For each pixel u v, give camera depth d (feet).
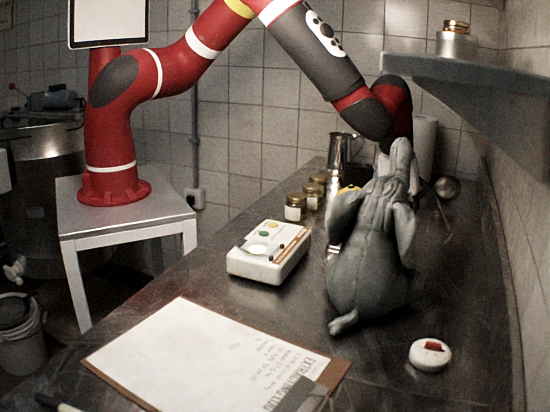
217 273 2.640
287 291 2.474
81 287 3.066
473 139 4.450
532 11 2.081
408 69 1.453
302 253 2.788
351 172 4.094
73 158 4.931
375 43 4.546
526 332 1.523
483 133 1.675
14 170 4.633
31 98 5.089
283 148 5.457
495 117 1.629
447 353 1.834
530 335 1.451
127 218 3.175
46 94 4.968
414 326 2.151
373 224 2.107
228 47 5.281
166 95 3.453
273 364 1.866
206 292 2.437
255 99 5.382
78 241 2.946
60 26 6.320
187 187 6.189
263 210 3.607
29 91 7.145
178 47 3.365
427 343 1.857
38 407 1.478
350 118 2.608
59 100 4.853
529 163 1.623
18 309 5.318
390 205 2.092
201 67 3.459
